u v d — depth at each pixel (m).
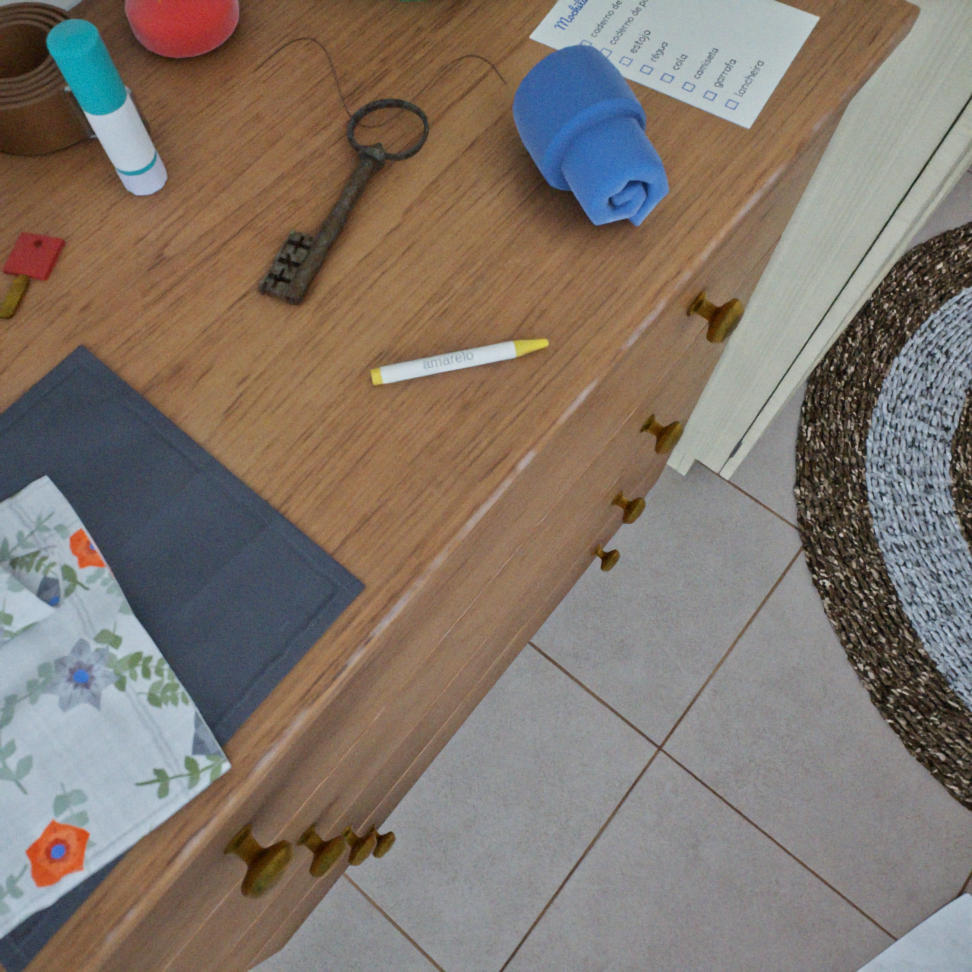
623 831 1.119
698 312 0.577
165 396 0.429
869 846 1.104
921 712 1.159
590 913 1.083
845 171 0.706
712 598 1.240
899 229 0.712
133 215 0.475
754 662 1.202
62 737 0.359
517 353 0.425
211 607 0.383
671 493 1.307
